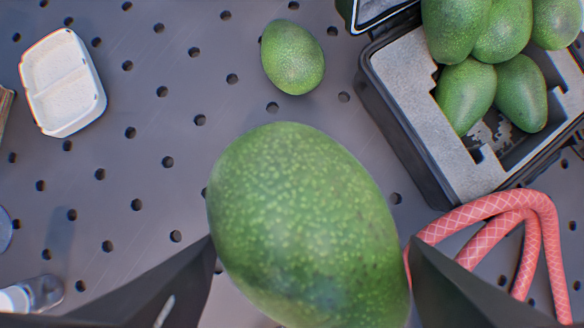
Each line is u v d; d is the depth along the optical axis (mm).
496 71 316
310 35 313
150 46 358
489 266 348
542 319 67
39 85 343
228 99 355
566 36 256
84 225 338
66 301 330
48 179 341
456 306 85
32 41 355
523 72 296
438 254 104
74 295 331
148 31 360
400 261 109
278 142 101
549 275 330
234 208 96
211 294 337
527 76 294
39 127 322
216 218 102
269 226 91
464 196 287
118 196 343
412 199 352
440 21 252
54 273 332
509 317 70
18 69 351
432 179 293
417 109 292
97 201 341
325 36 365
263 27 364
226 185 100
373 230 97
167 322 90
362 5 258
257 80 358
